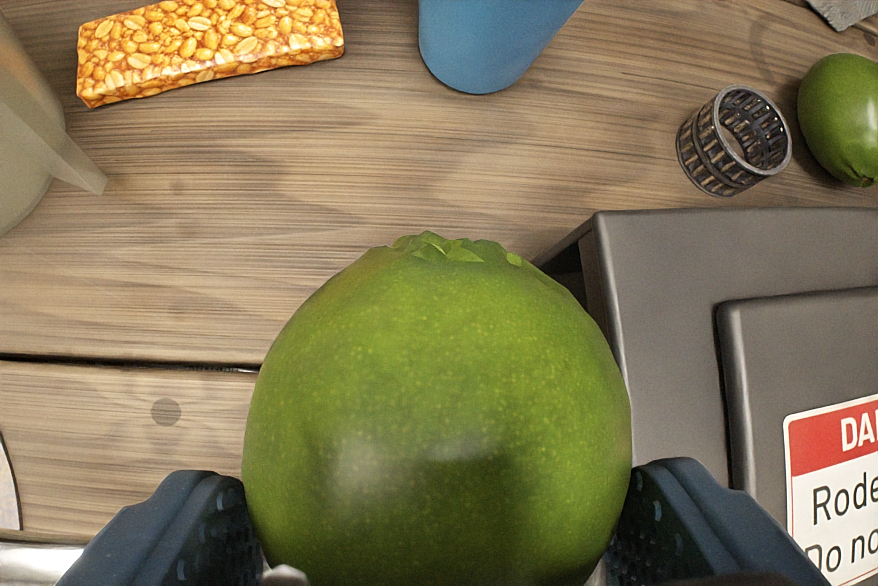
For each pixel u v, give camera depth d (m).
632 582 0.084
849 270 0.156
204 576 0.075
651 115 0.249
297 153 0.239
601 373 0.075
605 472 0.071
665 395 0.149
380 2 0.250
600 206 0.241
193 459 0.221
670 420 0.148
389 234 0.236
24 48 0.241
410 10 0.250
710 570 0.058
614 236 0.154
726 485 0.146
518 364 0.070
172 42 0.228
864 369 0.143
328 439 0.069
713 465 0.147
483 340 0.071
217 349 0.227
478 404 0.067
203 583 0.074
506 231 0.238
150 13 0.230
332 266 0.233
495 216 0.239
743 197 0.246
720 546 0.061
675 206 0.243
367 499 0.067
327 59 0.245
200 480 0.086
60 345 0.225
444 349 0.071
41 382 0.222
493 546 0.066
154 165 0.236
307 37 0.231
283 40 0.230
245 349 0.228
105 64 0.226
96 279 0.229
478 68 0.215
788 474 0.138
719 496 0.070
